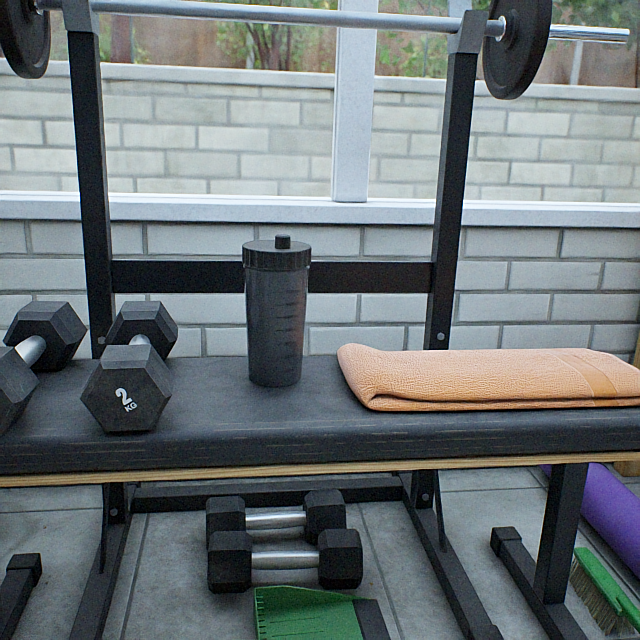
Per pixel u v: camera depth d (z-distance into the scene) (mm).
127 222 1256
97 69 986
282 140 2727
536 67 997
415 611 1076
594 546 1266
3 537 1226
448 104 1077
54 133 2597
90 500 1355
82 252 1258
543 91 2801
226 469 775
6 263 1244
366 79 1258
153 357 746
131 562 1170
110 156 2652
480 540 1269
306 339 1381
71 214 1219
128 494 1312
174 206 1241
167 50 8999
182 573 1146
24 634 999
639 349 1460
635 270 1436
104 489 1126
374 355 904
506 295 1411
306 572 1160
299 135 2731
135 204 1230
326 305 1360
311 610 1064
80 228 1243
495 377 856
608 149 2939
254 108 2674
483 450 807
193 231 1275
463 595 1060
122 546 1178
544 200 2970
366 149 1298
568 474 974
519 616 1073
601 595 1077
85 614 991
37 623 1021
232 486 1354
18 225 1226
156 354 767
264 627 1026
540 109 2842
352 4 1214
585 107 2865
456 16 1071
